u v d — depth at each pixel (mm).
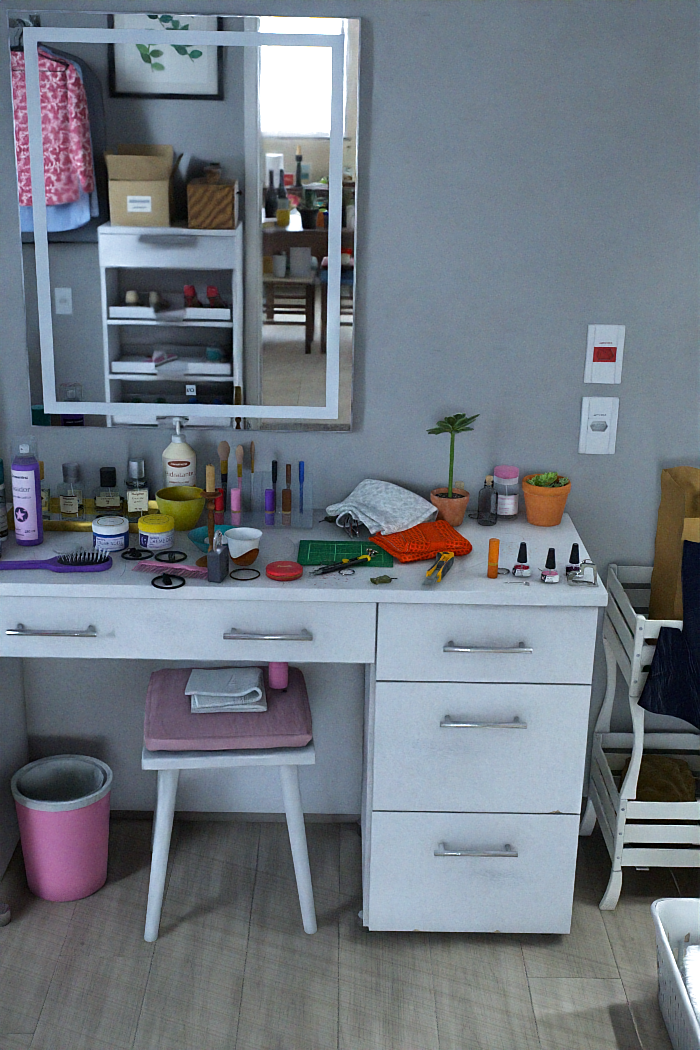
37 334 2664
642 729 2620
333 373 2691
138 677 2922
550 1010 2456
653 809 2677
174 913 2714
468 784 2513
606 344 2696
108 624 2404
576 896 2799
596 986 2524
